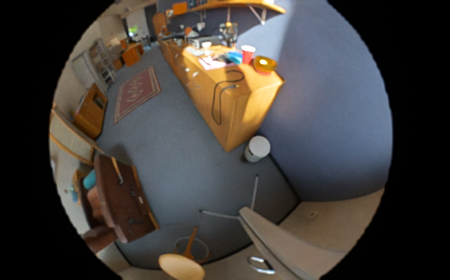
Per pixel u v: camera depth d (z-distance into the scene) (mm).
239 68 542
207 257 536
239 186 998
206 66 543
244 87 459
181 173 1045
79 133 549
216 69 530
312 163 597
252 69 545
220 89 475
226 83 469
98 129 1109
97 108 1134
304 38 244
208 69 531
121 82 2012
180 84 1674
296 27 227
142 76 1951
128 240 280
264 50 512
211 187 993
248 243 705
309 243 78
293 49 347
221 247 691
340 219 197
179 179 1016
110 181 505
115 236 228
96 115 1088
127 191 662
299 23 193
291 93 544
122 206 484
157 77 1849
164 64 2141
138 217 579
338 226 166
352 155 255
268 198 932
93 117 981
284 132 771
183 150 1157
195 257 606
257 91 461
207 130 1270
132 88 1749
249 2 185
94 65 956
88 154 782
